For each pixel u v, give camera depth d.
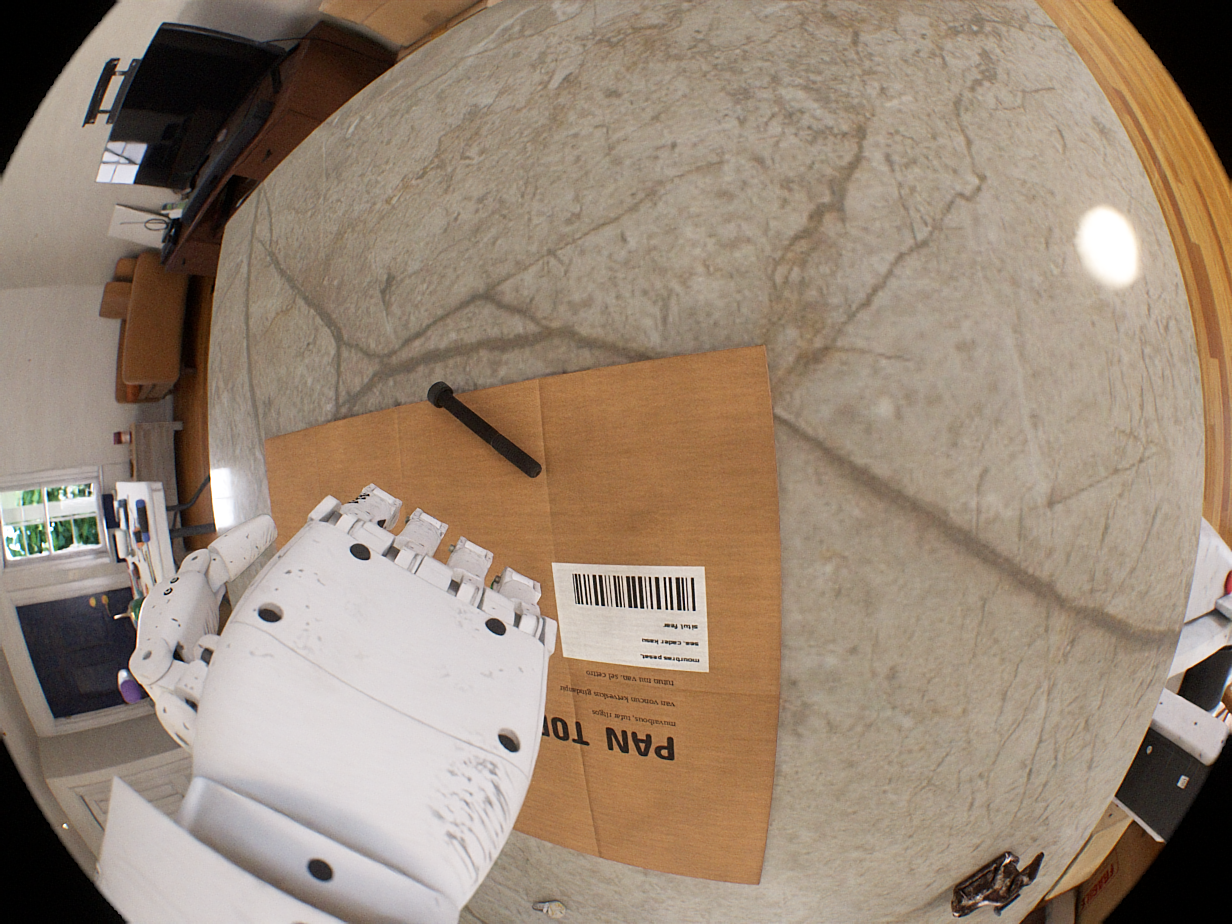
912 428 0.168
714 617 0.203
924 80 0.141
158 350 1.929
